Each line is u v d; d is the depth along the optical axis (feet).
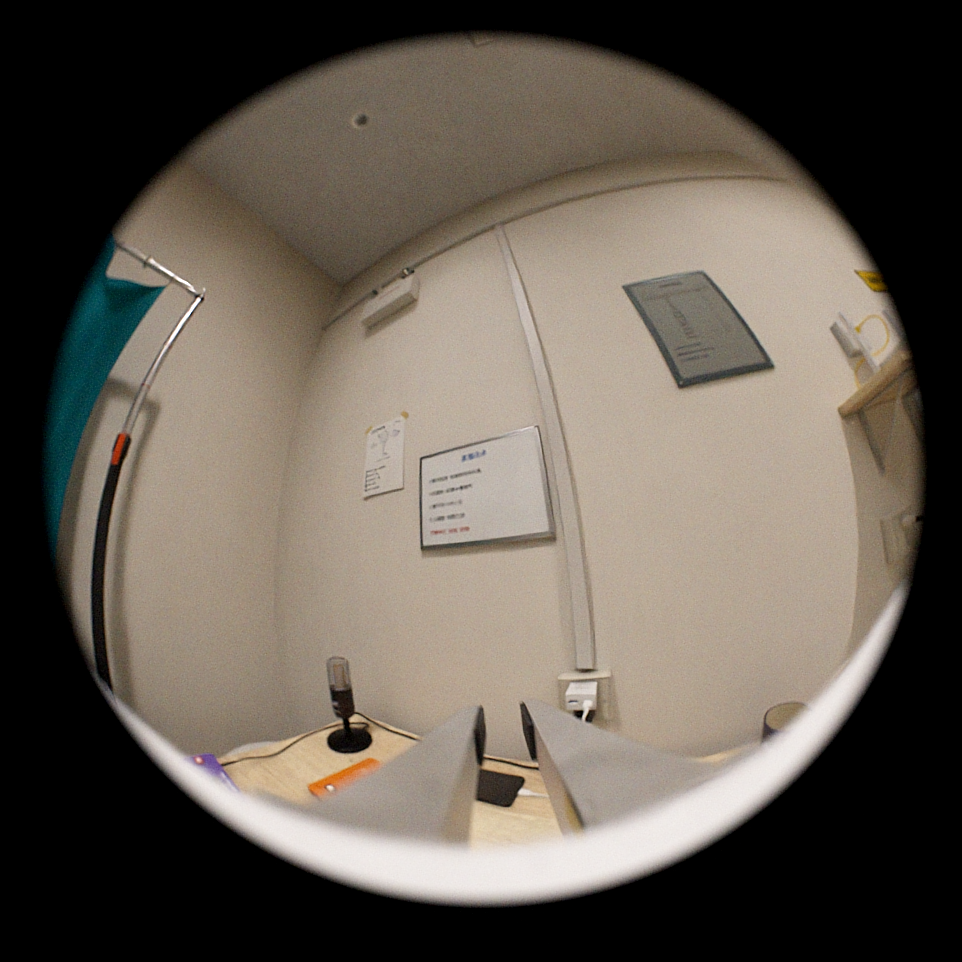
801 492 0.897
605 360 1.673
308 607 2.295
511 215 2.697
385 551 2.024
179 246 1.537
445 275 2.883
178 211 1.289
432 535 1.843
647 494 1.346
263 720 1.780
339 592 2.139
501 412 1.916
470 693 1.409
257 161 1.686
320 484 2.696
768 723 0.489
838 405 0.812
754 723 0.620
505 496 1.692
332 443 2.799
